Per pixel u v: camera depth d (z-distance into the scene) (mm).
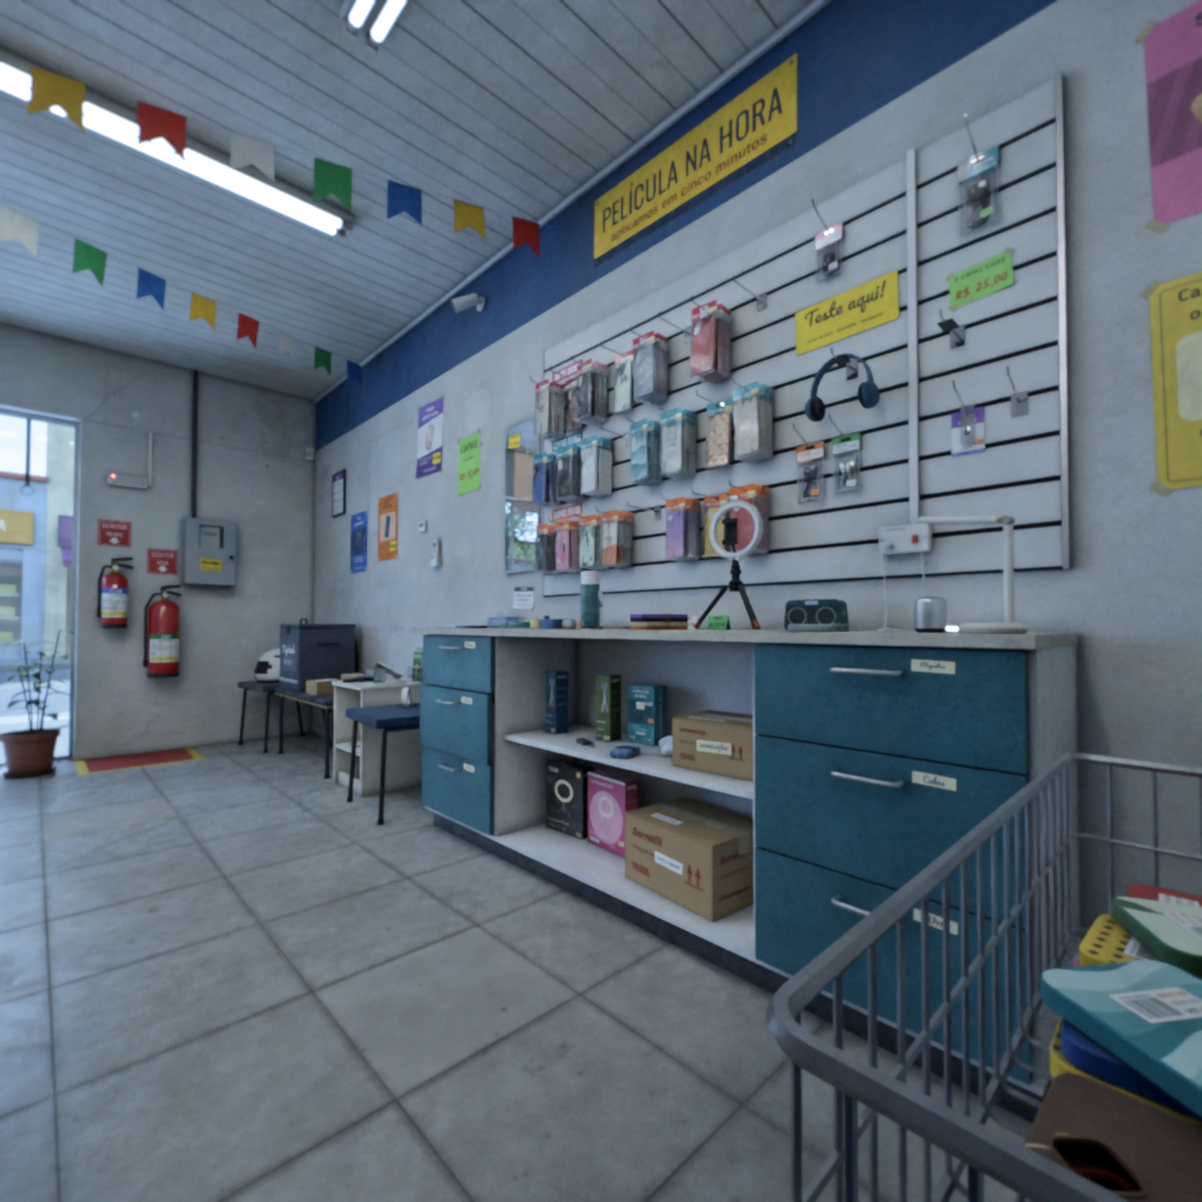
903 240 1548
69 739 3845
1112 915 388
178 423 4203
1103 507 1265
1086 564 1284
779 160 1833
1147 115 1224
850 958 193
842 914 1230
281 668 3997
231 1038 1254
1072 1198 111
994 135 1404
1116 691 1245
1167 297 1196
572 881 1931
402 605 3656
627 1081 1137
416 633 3517
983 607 1422
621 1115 1058
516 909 1825
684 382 2065
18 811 2772
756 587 1869
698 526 1999
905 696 1148
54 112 2118
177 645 4047
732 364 1923
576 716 2455
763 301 1842
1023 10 1382
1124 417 1243
